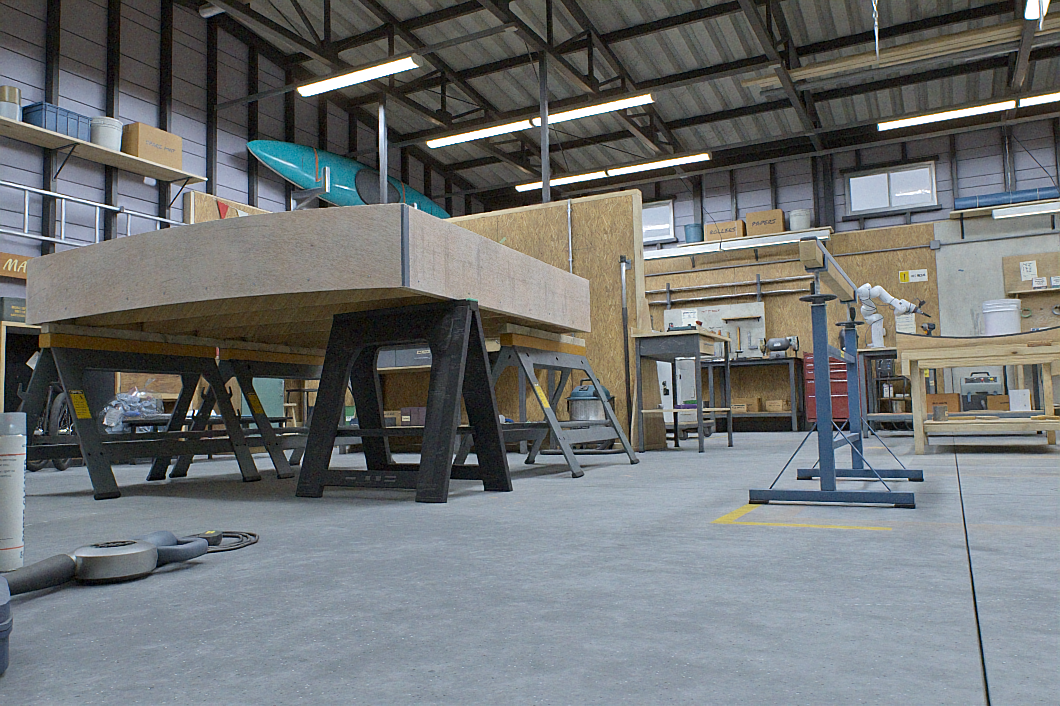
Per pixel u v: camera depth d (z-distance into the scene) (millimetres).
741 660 940
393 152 10328
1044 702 785
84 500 3144
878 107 9285
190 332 4186
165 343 3836
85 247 3170
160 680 921
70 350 3380
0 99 5725
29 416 3403
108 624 1185
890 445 5811
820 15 7637
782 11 7347
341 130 9442
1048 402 5418
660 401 6341
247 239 2771
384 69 6708
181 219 7367
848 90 8780
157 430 5944
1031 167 9102
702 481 3290
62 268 3255
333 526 2200
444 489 2723
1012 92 7864
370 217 2672
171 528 2244
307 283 2693
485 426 3052
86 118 6177
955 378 9237
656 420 6228
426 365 6317
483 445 3076
